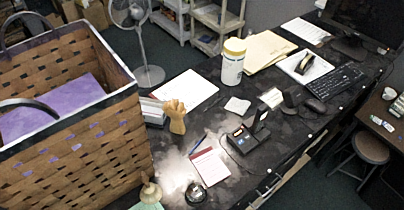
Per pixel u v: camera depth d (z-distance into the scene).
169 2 2.854
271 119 1.066
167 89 1.156
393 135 1.427
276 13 2.270
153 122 1.005
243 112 1.076
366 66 1.332
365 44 1.478
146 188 0.790
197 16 2.693
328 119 1.069
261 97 1.147
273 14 2.304
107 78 0.802
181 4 2.716
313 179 2.051
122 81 0.627
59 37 0.649
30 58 0.643
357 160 2.173
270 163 0.931
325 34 1.513
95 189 0.687
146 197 0.808
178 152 0.951
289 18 2.185
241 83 1.204
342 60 1.353
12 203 0.499
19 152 0.422
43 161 0.481
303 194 1.967
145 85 2.669
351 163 2.153
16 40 3.040
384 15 1.147
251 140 0.959
